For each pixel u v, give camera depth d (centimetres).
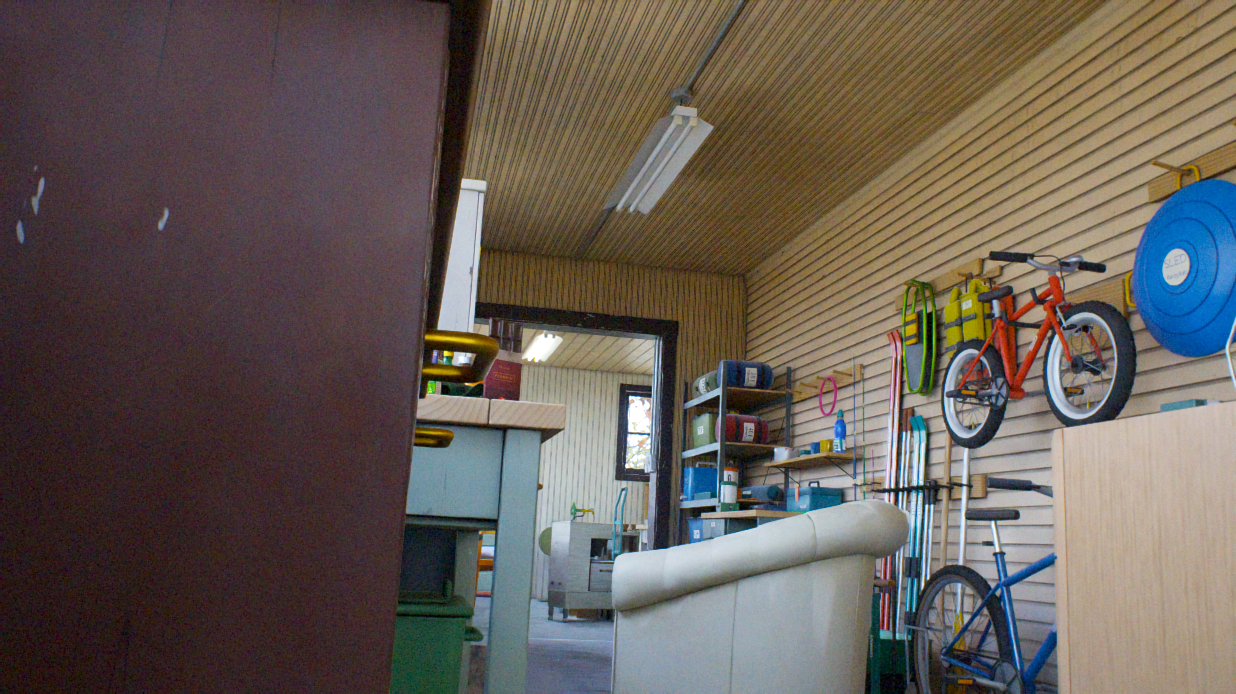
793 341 638.9
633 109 465.8
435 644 192.3
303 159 28.8
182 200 27.9
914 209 494.7
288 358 27.8
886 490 476.2
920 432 462.7
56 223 27.2
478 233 391.1
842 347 562.6
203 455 26.9
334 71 29.4
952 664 354.7
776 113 462.3
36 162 27.3
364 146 29.2
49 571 25.7
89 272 27.1
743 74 425.9
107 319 27.0
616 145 509.2
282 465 27.3
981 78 418.1
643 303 720.7
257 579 26.7
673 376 714.1
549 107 468.6
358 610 27.0
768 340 685.2
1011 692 316.9
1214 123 306.8
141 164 27.9
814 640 294.8
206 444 27.0
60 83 27.8
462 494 136.6
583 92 451.0
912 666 384.4
